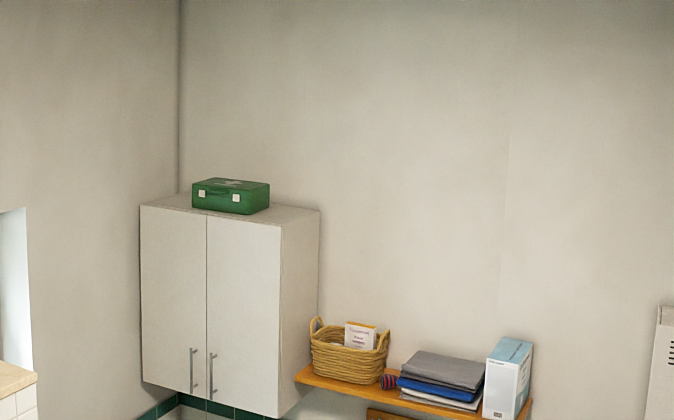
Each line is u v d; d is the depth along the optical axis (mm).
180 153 3263
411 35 2780
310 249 2972
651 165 2502
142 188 3061
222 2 3080
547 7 2570
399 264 2923
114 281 2954
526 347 2677
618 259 2588
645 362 2595
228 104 3133
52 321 2653
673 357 2337
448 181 2799
